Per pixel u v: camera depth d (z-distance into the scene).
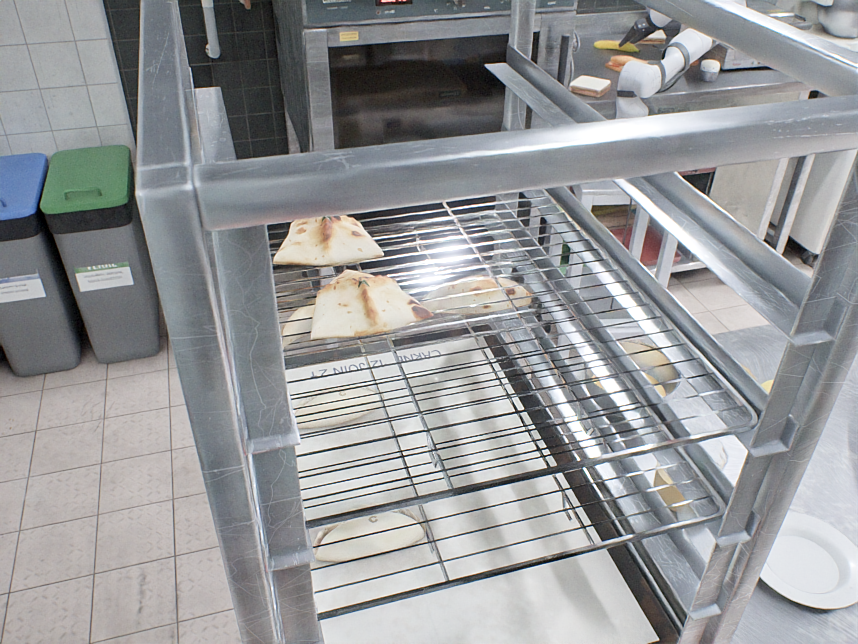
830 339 0.535
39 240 2.465
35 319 2.604
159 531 2.190
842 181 3.091
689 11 0.636
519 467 1.023
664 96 2.566
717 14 0.602
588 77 2.607
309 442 1.057
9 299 2.531
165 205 0.339
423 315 0.718
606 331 0.868
